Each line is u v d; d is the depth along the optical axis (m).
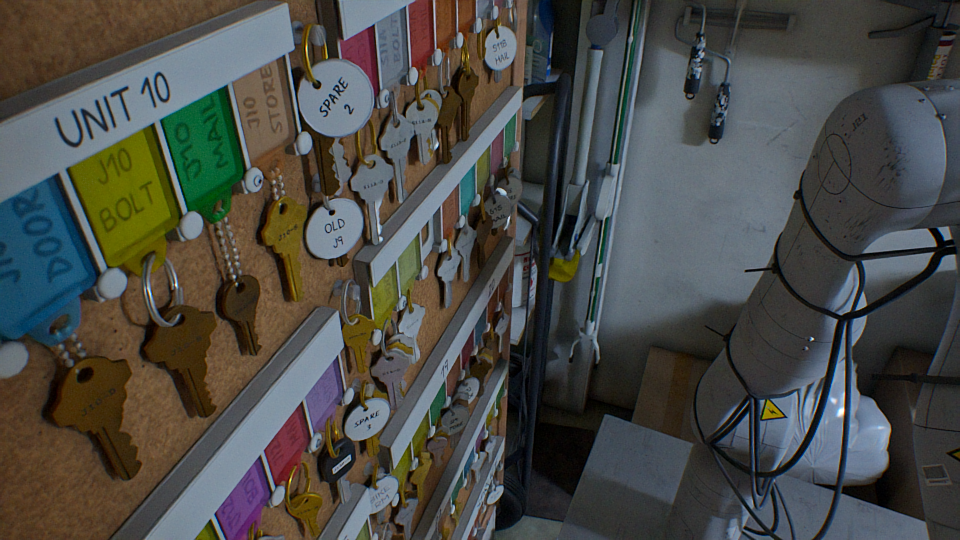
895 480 1.517
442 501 0.585
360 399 0.369
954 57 1.308
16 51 0.152
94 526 0.208
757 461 0.609
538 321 1.434
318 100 0.255
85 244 0.175
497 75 0.481
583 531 0.927
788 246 0.480
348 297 0.345
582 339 1.946
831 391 1.445
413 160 0.387
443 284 0.490
